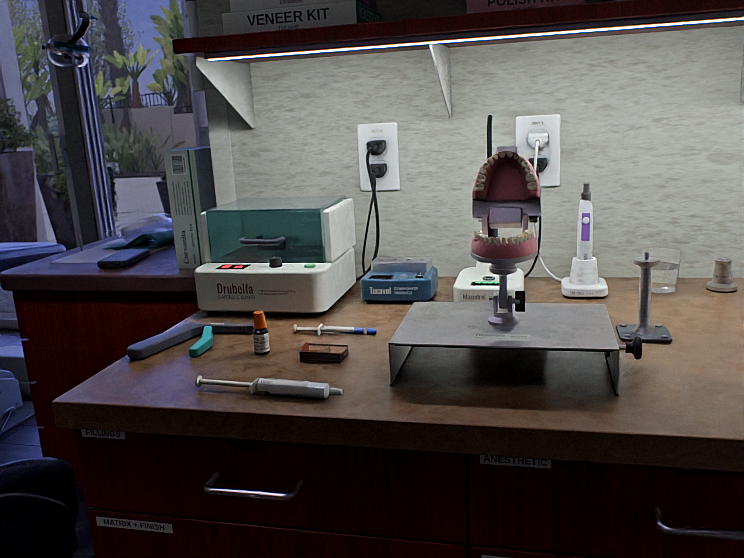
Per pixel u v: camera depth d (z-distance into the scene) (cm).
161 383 78.9
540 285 111.6
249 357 85.8
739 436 59.6
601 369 75.9
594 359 78.9
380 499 71.7
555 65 108.4
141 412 73.0
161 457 76.9
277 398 72.9
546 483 66.9
